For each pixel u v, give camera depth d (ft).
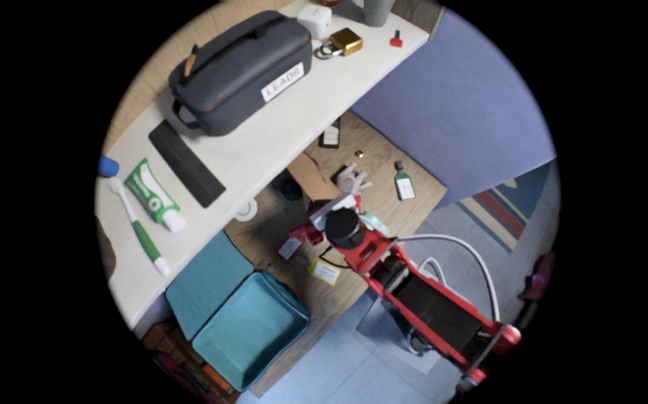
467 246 1.084
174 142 0.920
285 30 0.784
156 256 0.777
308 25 0.987
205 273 1.943
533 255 4.377
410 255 4.413
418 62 1.407
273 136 0.929
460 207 4.644
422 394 3.744
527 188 4.746
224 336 1.925
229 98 0.750
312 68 1.018
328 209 1.222
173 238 0.826
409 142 2.209
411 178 2.305
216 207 0.856
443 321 0.837
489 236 4.494
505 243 4.442
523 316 4.052
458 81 1.299
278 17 0.809
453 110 1.514
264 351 1.898
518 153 1.340
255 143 0.921
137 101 0.905
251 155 0.908
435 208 2.854
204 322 1.724
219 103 0.741
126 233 0.829
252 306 1.995
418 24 1.091
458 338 0.761
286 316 1.977
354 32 1.001
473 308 0.801
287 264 2.100
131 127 0.955
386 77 1.739
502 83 1.072
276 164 0.898
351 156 2.364
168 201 0.789
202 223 0.841
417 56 1.373
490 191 4.723
